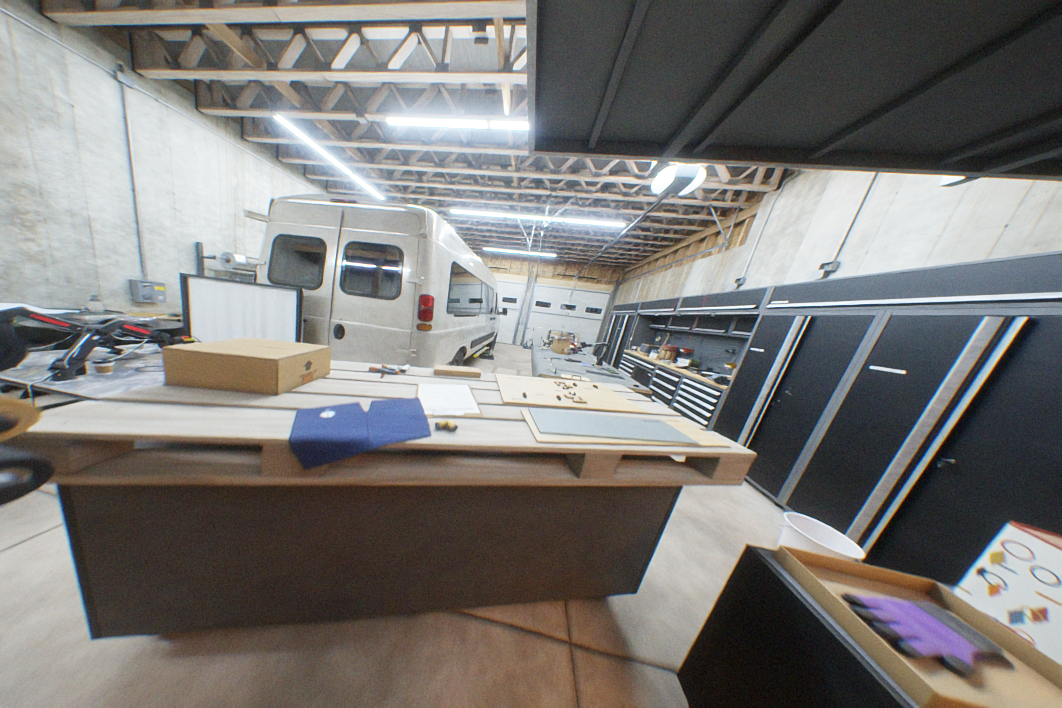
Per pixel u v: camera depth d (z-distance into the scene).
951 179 0.926
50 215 2.214
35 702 0.638
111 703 0.651
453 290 8.950
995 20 0.525
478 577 0.824
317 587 0.738
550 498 0.784
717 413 2.460
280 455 0.542
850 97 0.719
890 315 1.433
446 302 2.426
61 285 2.341
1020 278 1.072
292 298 2.029
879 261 1.949
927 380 1.252
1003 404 1.045
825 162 0.923
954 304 1.224
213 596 0.694
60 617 0.793
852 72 0.655
